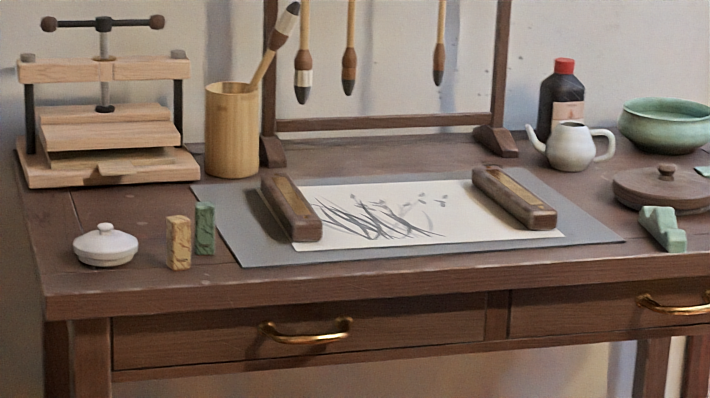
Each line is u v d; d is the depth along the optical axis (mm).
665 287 1787
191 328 1631
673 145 2115
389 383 2332
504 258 1695
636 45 2268
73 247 1626
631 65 2276
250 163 1956
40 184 1863
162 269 1619
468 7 2173
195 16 2064
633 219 1852
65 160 1887
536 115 2258
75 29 2023
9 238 2089
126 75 1931
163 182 1925
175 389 2233
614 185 1911
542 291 1741
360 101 2171
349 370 2305
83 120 1935
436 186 1938
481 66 2207
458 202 1878
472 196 1904
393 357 1715
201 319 1631
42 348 2097
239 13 2080
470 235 1754
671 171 1900
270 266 1636
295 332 1668
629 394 2466
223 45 2088
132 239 1637
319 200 1863
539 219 1768
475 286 1675
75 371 1605
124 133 1898
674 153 2142
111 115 1944
